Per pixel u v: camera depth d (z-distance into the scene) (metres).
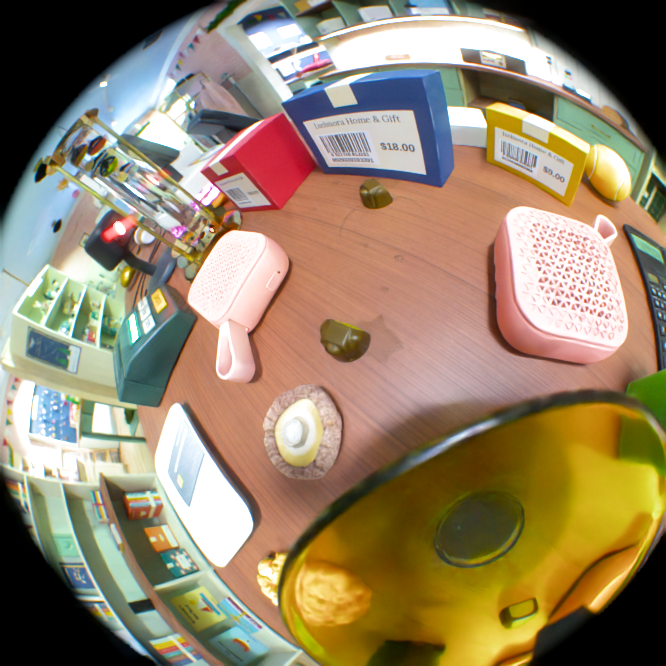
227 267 0.164
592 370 0.085
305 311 0.170
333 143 0.162
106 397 1.177
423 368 0.129
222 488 0.151
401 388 0.130
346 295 0.160
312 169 0.228
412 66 0.503
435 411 0.120
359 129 0.133
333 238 0.181
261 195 0.204
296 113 0.133
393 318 0.143
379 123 0.119
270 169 0.184
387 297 0.149
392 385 0.133
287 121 0.162
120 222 0.202
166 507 0.804
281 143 0.175
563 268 0.075
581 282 0.070
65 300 1.109
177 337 0.210
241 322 0.162
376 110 0.107
